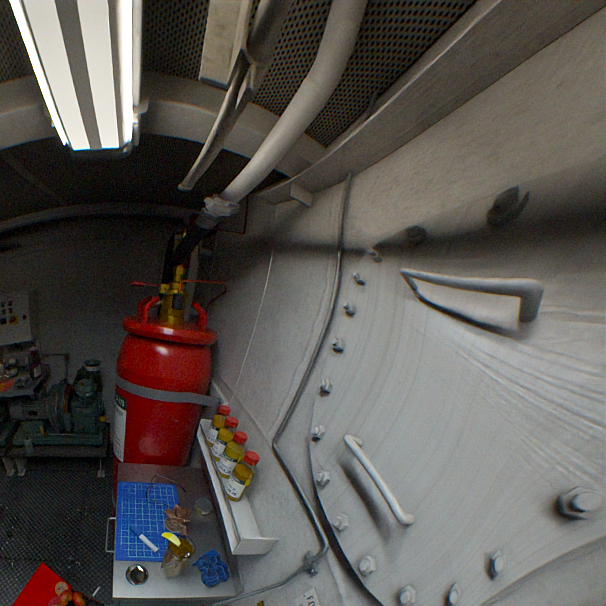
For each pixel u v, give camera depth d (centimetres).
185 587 73.2
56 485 213.0
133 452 107.9
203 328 64.9
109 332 160.6
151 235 88.8
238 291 58.5
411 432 15.7
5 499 198.8
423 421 12.8
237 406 74.1
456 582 7.8
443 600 9.8
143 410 89.2
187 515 81.7
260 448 61.8
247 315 57.5
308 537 42.9
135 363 76.6
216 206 15.5
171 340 66.5
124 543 80.5
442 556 11.4
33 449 195.2
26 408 176.0
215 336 70.0
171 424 92.9
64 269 111.3
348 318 19.6
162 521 87.3
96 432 198.4
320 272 20.0
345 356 24.6
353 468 28.4
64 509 197.6
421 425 13.4
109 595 158.1
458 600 6.3
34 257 96.4
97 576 165.5
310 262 20.4
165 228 81.8
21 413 178.1
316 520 39.0
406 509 18.4
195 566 77.9
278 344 46.3
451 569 9.2
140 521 86.5
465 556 6.5
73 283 122.9
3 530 179.9
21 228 62.1
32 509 194.8
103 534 186.4
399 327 9.0
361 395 23.9
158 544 81.4
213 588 73.6
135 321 66.9
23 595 127.8
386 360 16.0
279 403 50.9
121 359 80.8
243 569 70.3
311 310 30.2
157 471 103.6
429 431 12.1
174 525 84.3
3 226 41.7
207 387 88.4
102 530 188.5
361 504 27.1
